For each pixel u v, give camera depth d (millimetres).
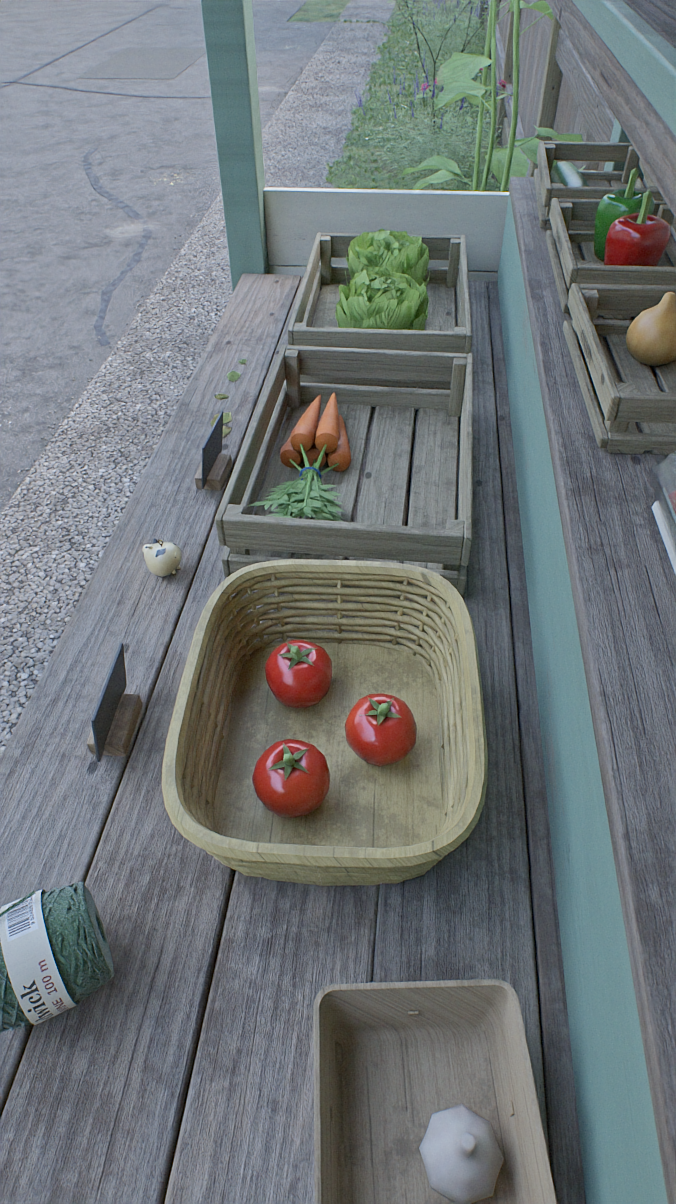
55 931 503
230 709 717
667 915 403
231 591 720
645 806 448
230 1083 506
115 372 2857
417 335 1092
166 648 788
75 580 2039
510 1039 487
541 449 806
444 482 971
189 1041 525
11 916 509
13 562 2095
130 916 587
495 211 1393
